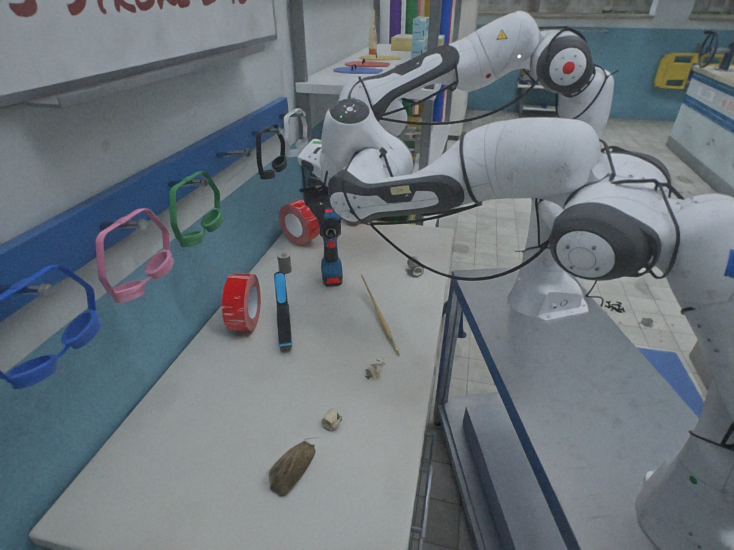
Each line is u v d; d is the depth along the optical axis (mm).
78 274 681
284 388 878
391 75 930
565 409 968
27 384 531
